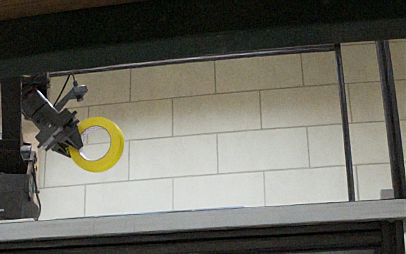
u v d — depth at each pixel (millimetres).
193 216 1210
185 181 3512
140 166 3587
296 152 3424
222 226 1195
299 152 3421
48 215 3627
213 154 3517
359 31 636
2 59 698
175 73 3686
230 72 3618
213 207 3444
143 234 1233
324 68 3509
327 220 1159
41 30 696
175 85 3667
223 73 3625
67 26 690
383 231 1144
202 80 3640
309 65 3531
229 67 3627
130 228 1228
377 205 1147
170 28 664
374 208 1147
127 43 671
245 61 3616
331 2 634
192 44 668
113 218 1240
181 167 3536
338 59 2515
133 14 677
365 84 3438
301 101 3489
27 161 1421
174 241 1222
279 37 652
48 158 3715
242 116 3537
